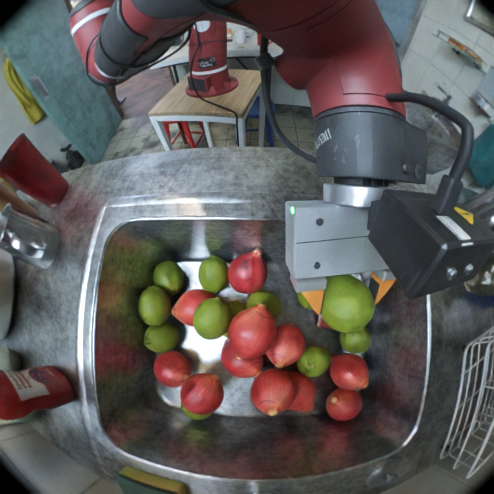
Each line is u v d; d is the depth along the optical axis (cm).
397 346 23.6
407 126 9.9
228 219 23.5
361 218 14.0
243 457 16.9
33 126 79.7
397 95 7.3
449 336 17.3
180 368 26.7
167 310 29.5
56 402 10.9
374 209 11.7
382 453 12.6
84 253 22.0
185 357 29.9
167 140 68.0
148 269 33.2
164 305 29.0
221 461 15.7
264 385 22.4
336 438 19.4
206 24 31.5
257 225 24.7
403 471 9.4
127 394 21.6
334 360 29.7
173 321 35.0
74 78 76.0
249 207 23.6
